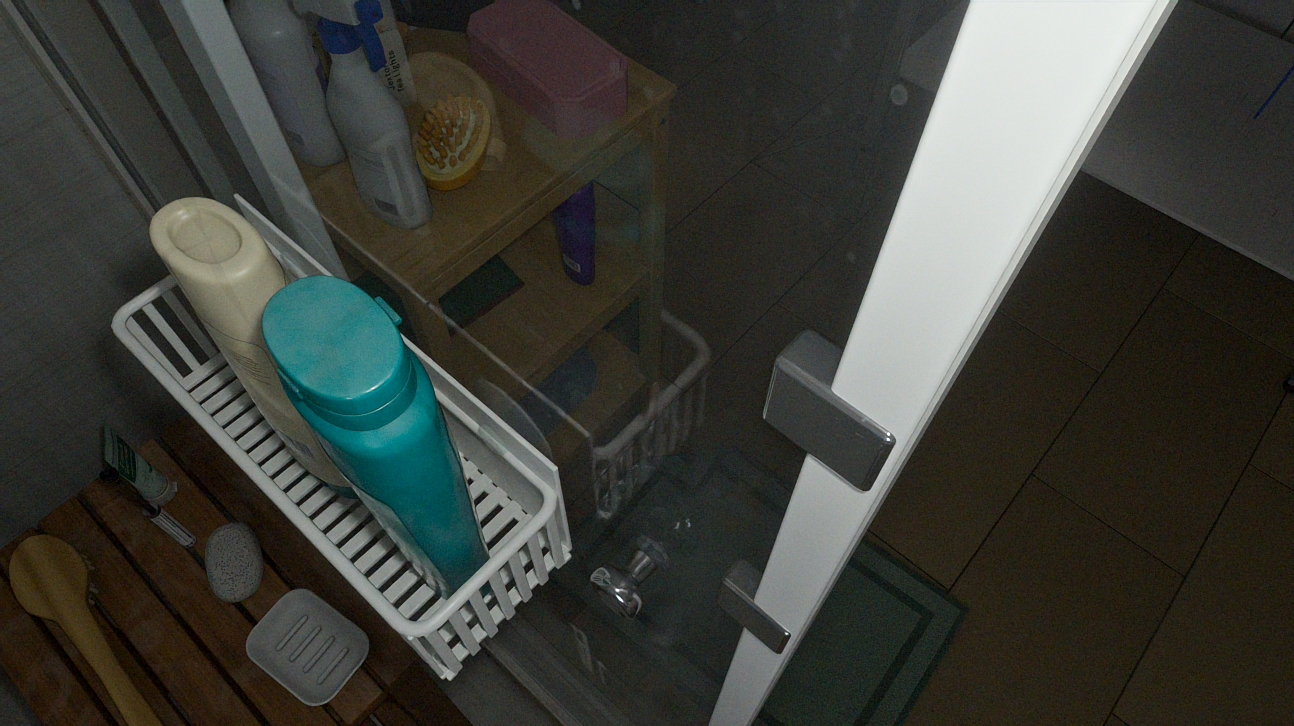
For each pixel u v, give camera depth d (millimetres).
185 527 1010
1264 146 1787
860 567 1507
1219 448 1651
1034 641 1445
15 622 947
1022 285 1866
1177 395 1716
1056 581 1503
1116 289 1863
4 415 1050
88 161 951
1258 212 1684
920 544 1538
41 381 1063
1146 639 1449
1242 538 1550
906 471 1617
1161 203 1694
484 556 428
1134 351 1774
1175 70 1920
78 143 931
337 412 282
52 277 996
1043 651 1436
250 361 371
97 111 895
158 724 872
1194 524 1564
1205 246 1934
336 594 969
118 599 962
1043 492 1596
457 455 343
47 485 1160
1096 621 1465
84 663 924
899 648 1430
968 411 1691
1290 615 1474
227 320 347
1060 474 1617
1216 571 1516
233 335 357
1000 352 1769
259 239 338
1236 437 1665
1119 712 1384
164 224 340
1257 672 1420
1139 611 1475
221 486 1040
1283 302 1849
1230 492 1601
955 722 1373
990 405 1699
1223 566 1521
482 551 420
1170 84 1893
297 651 924
